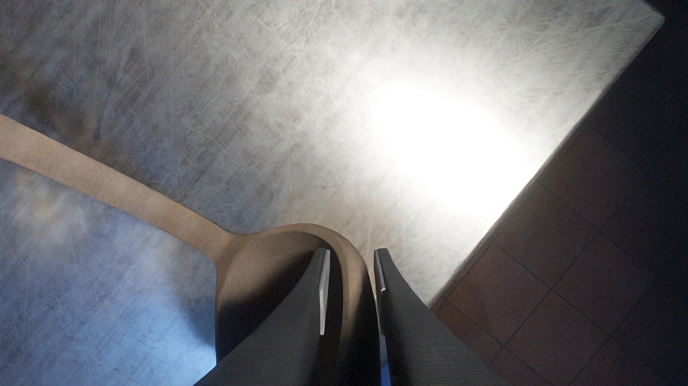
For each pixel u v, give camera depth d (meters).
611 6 0.184
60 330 0.191
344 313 0.113
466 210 0.186
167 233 0.189
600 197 1.051
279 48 0.187
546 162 0.185
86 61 0.189
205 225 0.186
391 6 0.186
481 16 0.185
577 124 0.185
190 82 0.188
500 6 0.185
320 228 0.143
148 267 0.190
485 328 1.062
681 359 1.051
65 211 0.190
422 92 0.186
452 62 0.186
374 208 0.187
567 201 1.054
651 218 1.049
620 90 1.048
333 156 0.187
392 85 0.186
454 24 0.185
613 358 1.055
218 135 0.188
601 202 1.052
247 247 0.169
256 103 0.188
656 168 1.047
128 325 0.190
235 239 0.178
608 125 1.049
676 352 1.051
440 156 0.186
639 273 1.051
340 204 0.187
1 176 0.191
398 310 0.088
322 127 0.187
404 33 0.186
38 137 0.167
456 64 0.186
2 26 0.190
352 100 0.187
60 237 0.191
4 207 0.191
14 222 0.191
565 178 1.053
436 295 0.187
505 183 0.186
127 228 0.190
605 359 1.055
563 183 1.053
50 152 0.169
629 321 1.053
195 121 0.189
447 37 0.185
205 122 0.188
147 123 0.189
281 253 0.168
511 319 1.060
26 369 0.192
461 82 0.186
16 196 0.191
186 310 0.190
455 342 0.074
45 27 0.190
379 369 0.113
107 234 0.190
